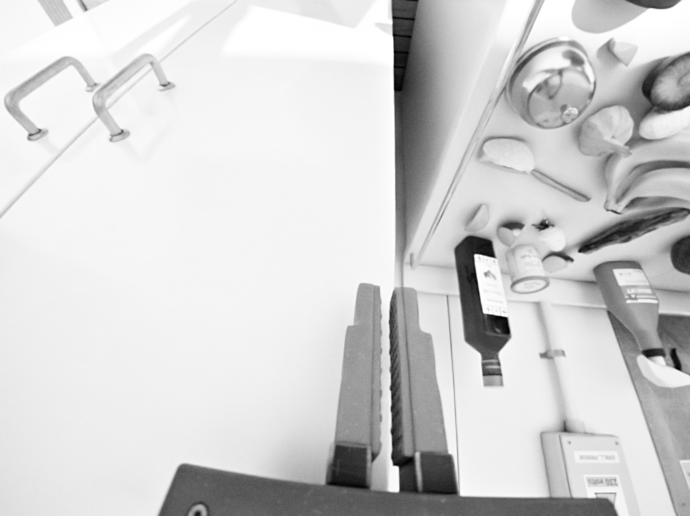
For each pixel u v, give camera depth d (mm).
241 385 130
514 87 262
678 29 208
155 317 146
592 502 55
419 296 618
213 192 197
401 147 900
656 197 309
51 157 217
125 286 155
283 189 200
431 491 65
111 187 198
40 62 330
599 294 615
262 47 345
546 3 211
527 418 488
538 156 352
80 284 154
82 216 182
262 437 119
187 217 184
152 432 116
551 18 220
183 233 177
